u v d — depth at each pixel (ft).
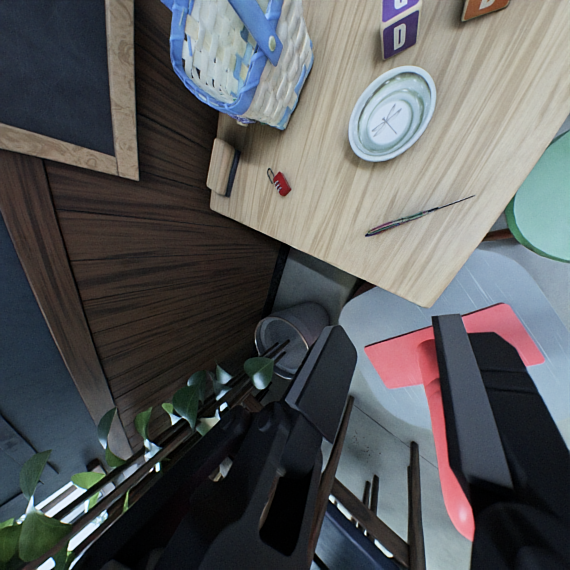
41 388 1.056
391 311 1.460
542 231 0.912
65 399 1.202
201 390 1.304
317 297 2.939
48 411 1.140
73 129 0.725
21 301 0.839
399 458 2.739
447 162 0.593
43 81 0.609
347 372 0.217
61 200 0.806
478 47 0.488
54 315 0.957
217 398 1.466
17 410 0.993
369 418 2.891
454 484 0.527
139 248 1.185
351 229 0.826
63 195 0.805
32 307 0.882
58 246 0.858
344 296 2.669
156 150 1.020
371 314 1.559
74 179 0.811
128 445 1.924
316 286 2.903
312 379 0.171
